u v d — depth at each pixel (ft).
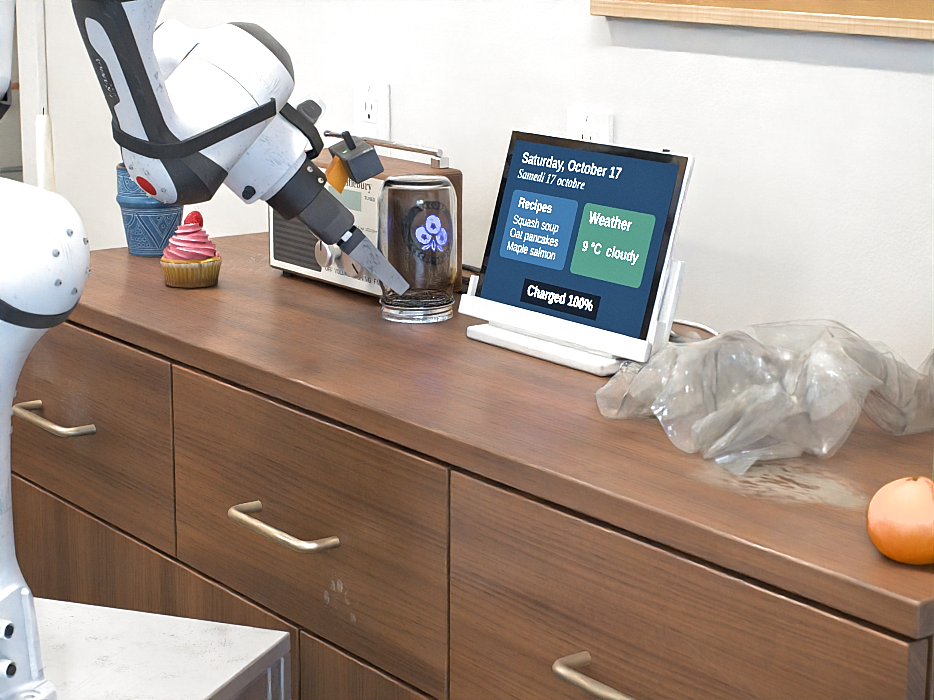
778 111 6.068
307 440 5.707
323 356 6.012
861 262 5.872
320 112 6.480
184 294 6.945
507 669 5.056
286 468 5.821
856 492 4.653
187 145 5.772
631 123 6.612
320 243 6.892
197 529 6.312
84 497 6.959
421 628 5.350
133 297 6.888
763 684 4.304
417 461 5.269
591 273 5.951
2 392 4.725
